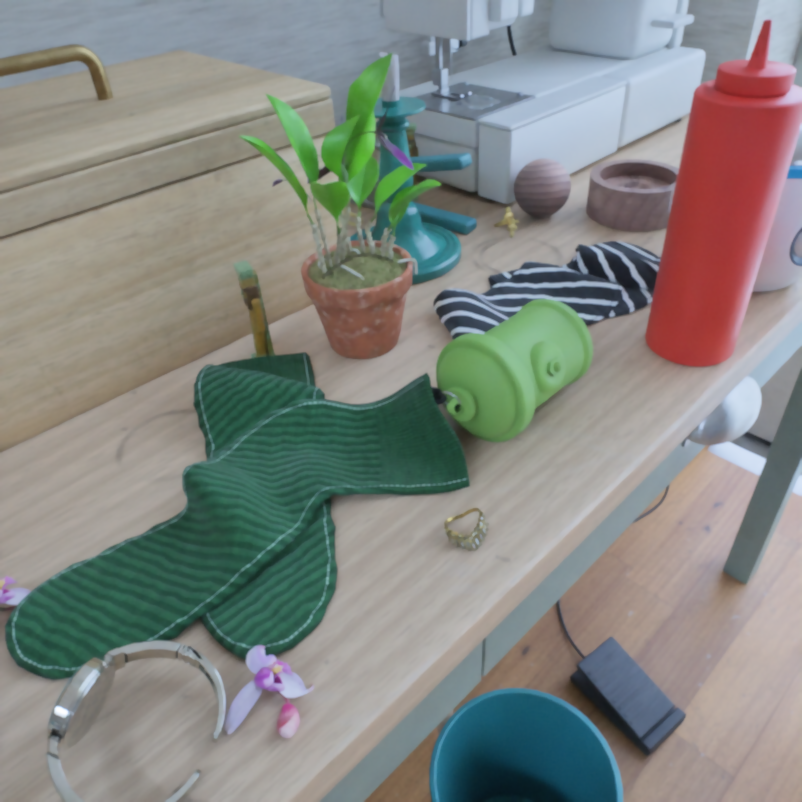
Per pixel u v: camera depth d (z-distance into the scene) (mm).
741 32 874
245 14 667
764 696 1007
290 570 312
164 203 396
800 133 428
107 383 422
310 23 721
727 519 1277
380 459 367
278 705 266
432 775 721
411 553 321
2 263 351
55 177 352
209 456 377
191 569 312
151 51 620
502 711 808
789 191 428
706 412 414
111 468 379
